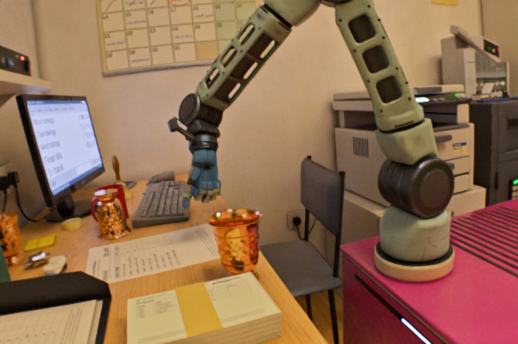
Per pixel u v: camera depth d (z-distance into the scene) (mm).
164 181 1396
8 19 1045
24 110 806
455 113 1380
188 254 706
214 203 1055
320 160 1744
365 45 639
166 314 431
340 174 1015
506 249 760
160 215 913
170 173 1407
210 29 1499
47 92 1364
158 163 1540
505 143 1423
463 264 736
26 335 432
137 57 1438
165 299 469
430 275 687
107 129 1458
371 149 1403
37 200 1163
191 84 1523
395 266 717
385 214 797
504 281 638
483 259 738
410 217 717
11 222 685
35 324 459
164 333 391
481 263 725
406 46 1775
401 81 644
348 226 1548
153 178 1390
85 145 1188
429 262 697
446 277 698
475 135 1483
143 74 1462
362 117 1676
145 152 1518
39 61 1334
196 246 744
